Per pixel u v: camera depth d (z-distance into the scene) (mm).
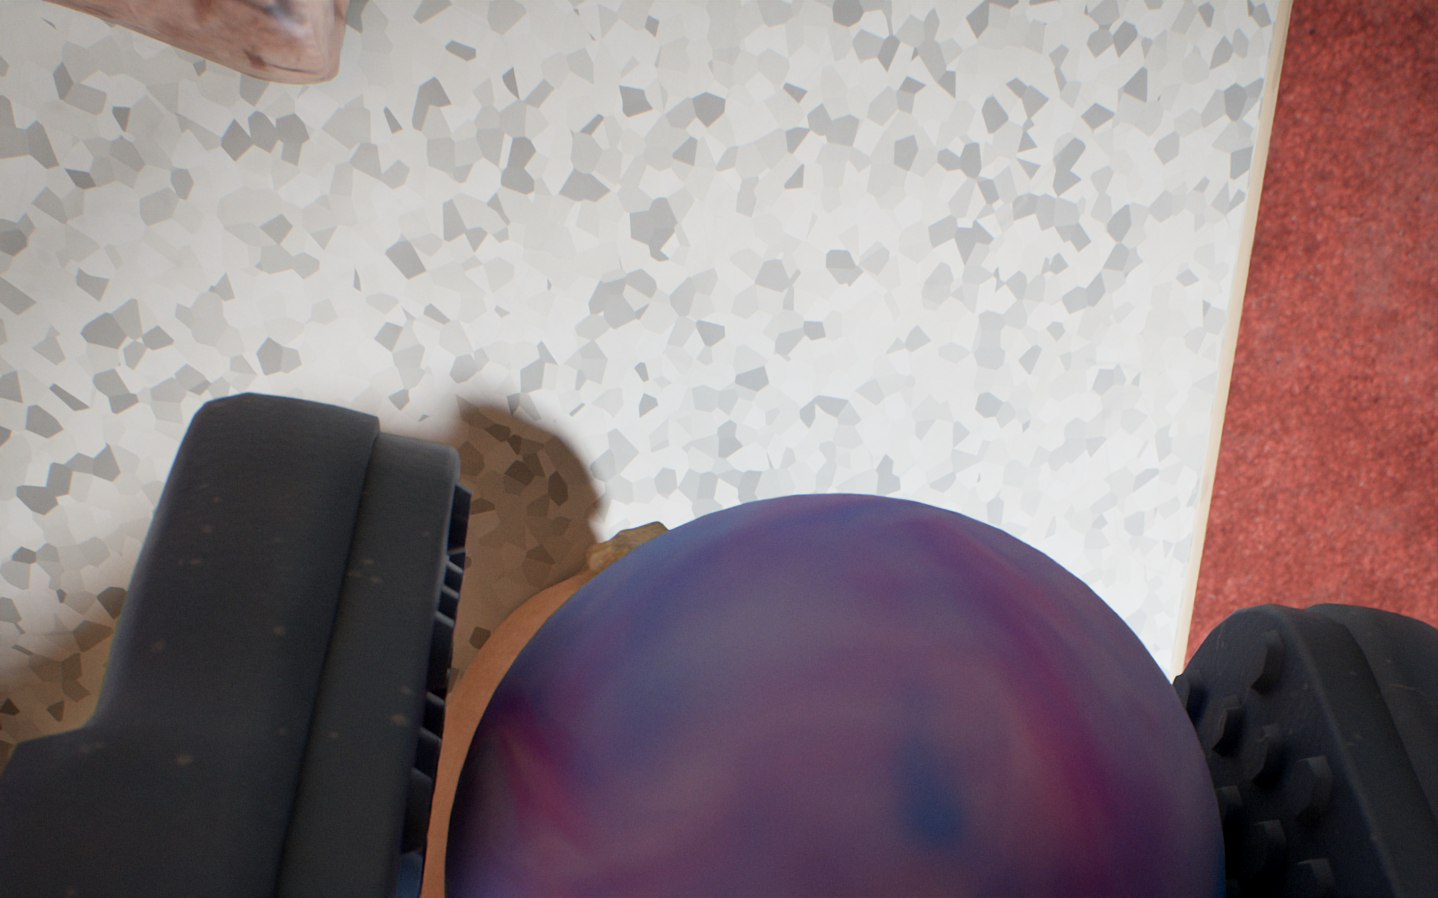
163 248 148
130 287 149
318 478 58
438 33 146
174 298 150
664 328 165
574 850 58
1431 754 67
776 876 56
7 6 135
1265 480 1050
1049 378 181
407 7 144
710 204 160
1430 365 1043
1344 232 976
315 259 152
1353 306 1004
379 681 53
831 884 55
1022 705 58
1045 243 173
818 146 161
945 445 181
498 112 150
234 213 148
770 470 177
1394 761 67
